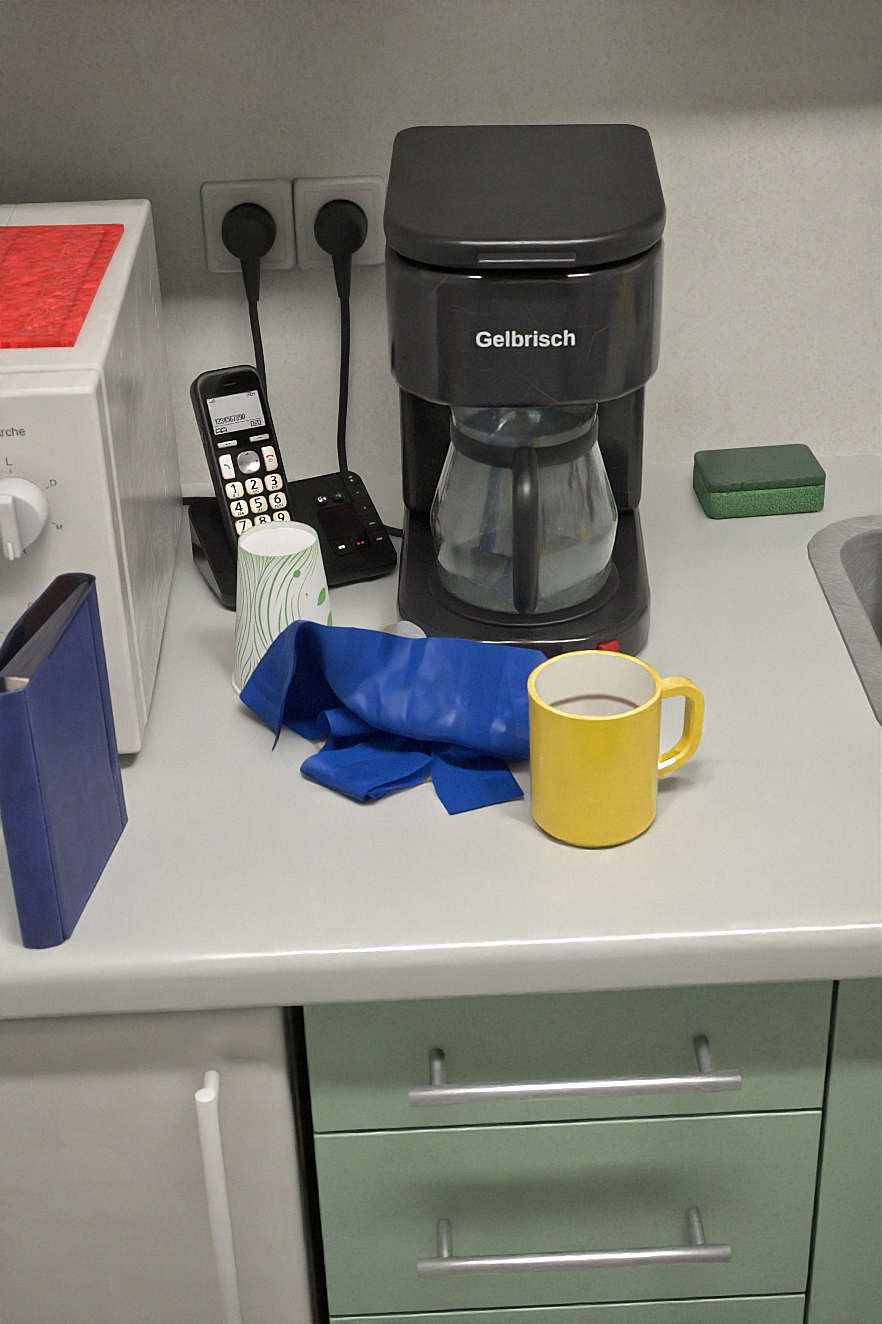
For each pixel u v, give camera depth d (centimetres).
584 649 135.7
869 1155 126.3
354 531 151.7
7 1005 113.7
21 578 121.7
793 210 156.7
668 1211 128.1
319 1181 125.7
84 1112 120.6
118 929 115.2
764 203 156.4
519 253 121.4
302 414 163.9
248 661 135.1
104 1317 129.7
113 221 141.3
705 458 160.5
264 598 132.3
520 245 121.3
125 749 128.2
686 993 119.0
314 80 150.2
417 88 150.8
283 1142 122.7
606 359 126.1
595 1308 132.4
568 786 118.3
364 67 149.9
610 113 152.3
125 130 151.6
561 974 114.0
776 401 164.9
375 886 118.0
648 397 164.3
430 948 113.3
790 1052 121.7
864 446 167.3
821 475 157.2
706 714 133.3
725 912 114.9
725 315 161.0
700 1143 125.2
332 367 161.9
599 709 123.8
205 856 121.1
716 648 140.8
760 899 115.9
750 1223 128.9
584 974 114.1
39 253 134.5
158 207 154.7
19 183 153.3
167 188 154.0
